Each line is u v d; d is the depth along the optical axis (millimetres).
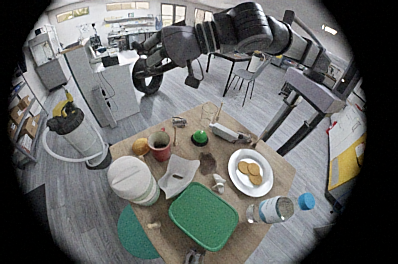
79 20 2892
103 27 3749
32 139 932
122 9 3748
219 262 187
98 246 519
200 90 2243
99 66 1107
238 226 257
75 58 755
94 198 792
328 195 757
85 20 3059
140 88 1710
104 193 846
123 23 4178
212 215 239
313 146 1379
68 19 2579
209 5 5599
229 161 396
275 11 3216
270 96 2397
